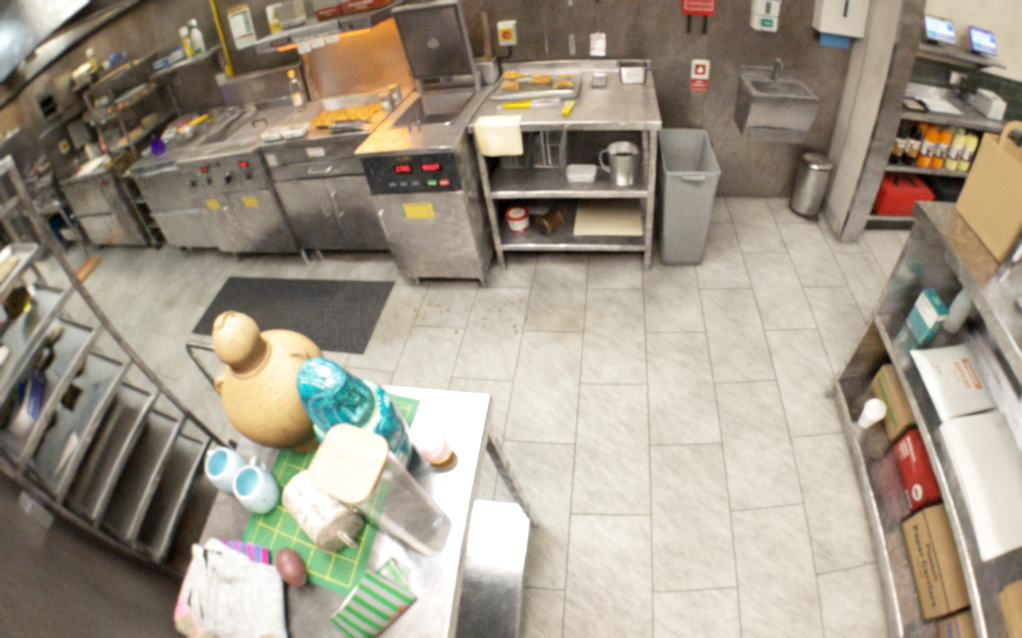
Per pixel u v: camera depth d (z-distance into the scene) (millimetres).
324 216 2324
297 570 544
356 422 630
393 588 566
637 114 2000
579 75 2407
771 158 2882
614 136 2645
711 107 2678
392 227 2120
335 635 496
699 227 2363
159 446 1018
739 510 1483
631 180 2238
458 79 2326
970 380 1167
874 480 1377
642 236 2474
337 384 597
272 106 2475
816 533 1369
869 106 2225
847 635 1038
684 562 1342
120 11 1953
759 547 1358
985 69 2284
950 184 2593
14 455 402
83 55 2095
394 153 1845
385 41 2322
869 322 1512
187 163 2017
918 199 2543
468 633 997
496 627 1020
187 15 2120
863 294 2321
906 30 1796
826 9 2109
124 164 2349
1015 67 2224
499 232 2412
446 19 1976
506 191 2227
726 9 2283
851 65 2380
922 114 2156
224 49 2316
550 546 1402
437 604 574
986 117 2244
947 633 819
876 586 1158
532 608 1217
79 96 2195
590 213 2644
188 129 2327
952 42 2065
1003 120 2245
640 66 2369
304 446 769
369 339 2142
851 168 2501
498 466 1064
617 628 1163
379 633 516
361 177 2156
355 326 2206
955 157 2360
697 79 2565
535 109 2075
